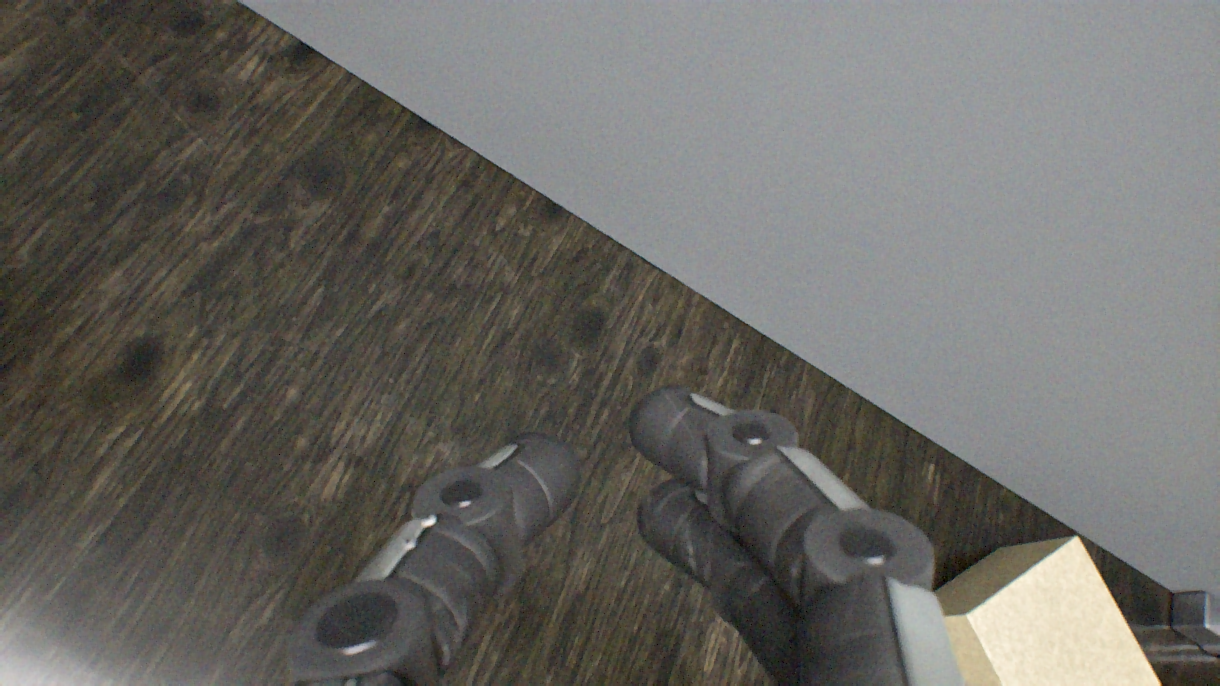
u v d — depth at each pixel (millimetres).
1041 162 366
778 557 123
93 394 388
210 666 369
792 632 133
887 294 476
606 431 486
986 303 451
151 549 375
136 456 386
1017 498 597
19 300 390
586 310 510
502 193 515
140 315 408
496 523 147
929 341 496
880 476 554
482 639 418
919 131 377
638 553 467
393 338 454
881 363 532
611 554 460
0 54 426
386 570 133
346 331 446
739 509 134
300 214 459
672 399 157
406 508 425
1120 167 353
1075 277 412
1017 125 355
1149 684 498
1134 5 299
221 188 446
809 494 125
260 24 490
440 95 487
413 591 127
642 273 536
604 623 445
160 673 361
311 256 453
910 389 543
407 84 491
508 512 150
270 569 391
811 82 378
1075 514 589
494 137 499
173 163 441
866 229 440
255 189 453
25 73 427
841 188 423
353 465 422
